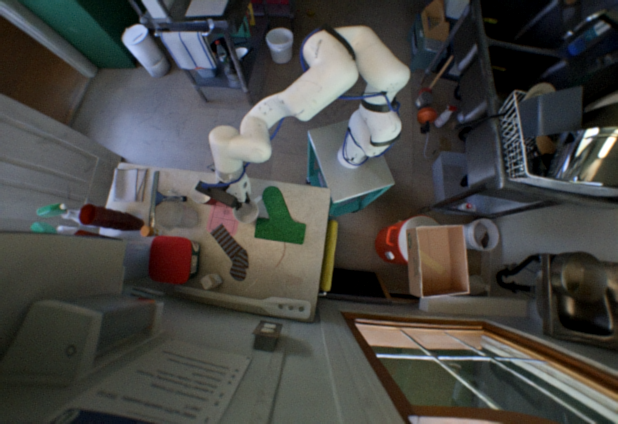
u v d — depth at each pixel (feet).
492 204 5.453
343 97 1.668
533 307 3.793
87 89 6.654
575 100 2.162
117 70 6.803
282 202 2.926
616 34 3.152
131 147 6.168
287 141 6.182
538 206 3.696
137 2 6.128
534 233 4.050
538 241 3.931
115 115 6.412
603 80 2.503
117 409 0.807
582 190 2.632
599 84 2.525
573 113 2.185
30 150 3.741
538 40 3.883
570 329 2.628
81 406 0.799
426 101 5.995
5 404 0.817
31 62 6.890
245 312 2.708
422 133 6.238
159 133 6.252
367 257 5.575
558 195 2.743
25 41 7.068
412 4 7.473
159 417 0.811
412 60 6.302
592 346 2.587
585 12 3.538
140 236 2.848
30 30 5.334
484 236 5.034
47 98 6.587
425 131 6.252
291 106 1.497
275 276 2.766
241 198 2.180
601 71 2.448
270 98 1.670
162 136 6.230
